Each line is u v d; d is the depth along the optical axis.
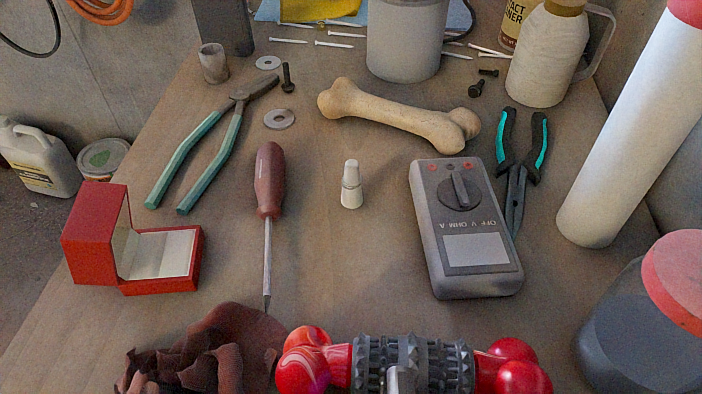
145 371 0.321
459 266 0.380
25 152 1.472
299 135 0.539
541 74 0.537
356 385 0.310
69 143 1.619
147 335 0.376
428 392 0.310
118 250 0.395
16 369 0.358
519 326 0.381
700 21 0.274
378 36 0.574
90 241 0.339
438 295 0.388
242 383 0.345
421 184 0.444
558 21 0.501
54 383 0.351
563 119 0.558
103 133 1.565
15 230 1.529
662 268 0.265
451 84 0.606
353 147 0.525
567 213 0.431
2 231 1.526
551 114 0.564
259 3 0.754
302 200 0.472
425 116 0.510
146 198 0.474
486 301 0.396
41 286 1.389
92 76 1.389
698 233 0.282
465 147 0.525
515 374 0.304
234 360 0.335
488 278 0.376
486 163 0.508
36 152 1.472
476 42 0.674
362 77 0.616
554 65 0.525
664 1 0.475
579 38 0.507
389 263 0.422
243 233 0.444
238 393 0.316
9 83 1.441
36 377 0.354
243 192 0.480
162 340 0.373
